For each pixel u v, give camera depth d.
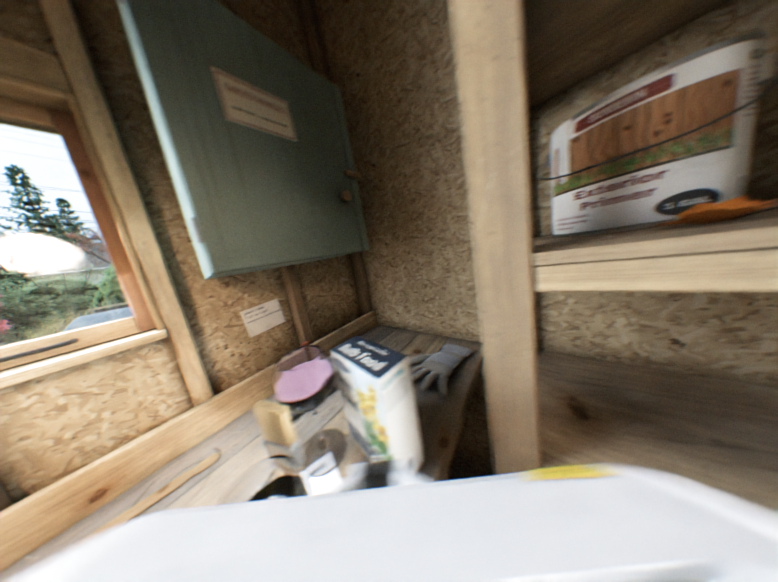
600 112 0.250
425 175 0.621
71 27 0.347
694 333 0.347
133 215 0.394
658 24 0.278
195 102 0.306
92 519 0.322
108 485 0.348
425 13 0.515
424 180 0.627
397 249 0.772
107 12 0.416
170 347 0.470
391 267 0.818
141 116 0.447
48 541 0.304
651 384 0.356
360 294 0.958
